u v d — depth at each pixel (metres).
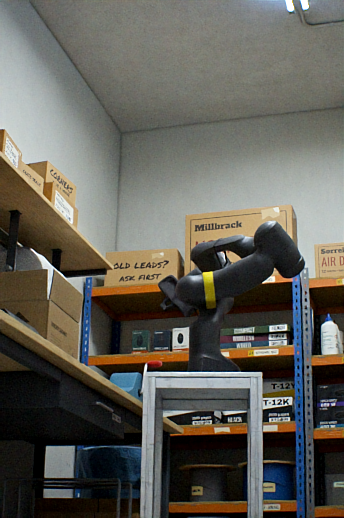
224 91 5.082
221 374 2.875
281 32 4.511
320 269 4.428
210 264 3.341
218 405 3.201
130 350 5.046
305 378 4.200
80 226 4.765
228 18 4.412
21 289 2.710
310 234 4.981
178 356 4.426
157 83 5.018
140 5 4.326
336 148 5.122
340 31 4.481
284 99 5.146
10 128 3.993
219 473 4.365
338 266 4.409
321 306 4.768
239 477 4.613
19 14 4.173
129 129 5.536
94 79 4.989
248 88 5.044
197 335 3.083
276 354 4.286
